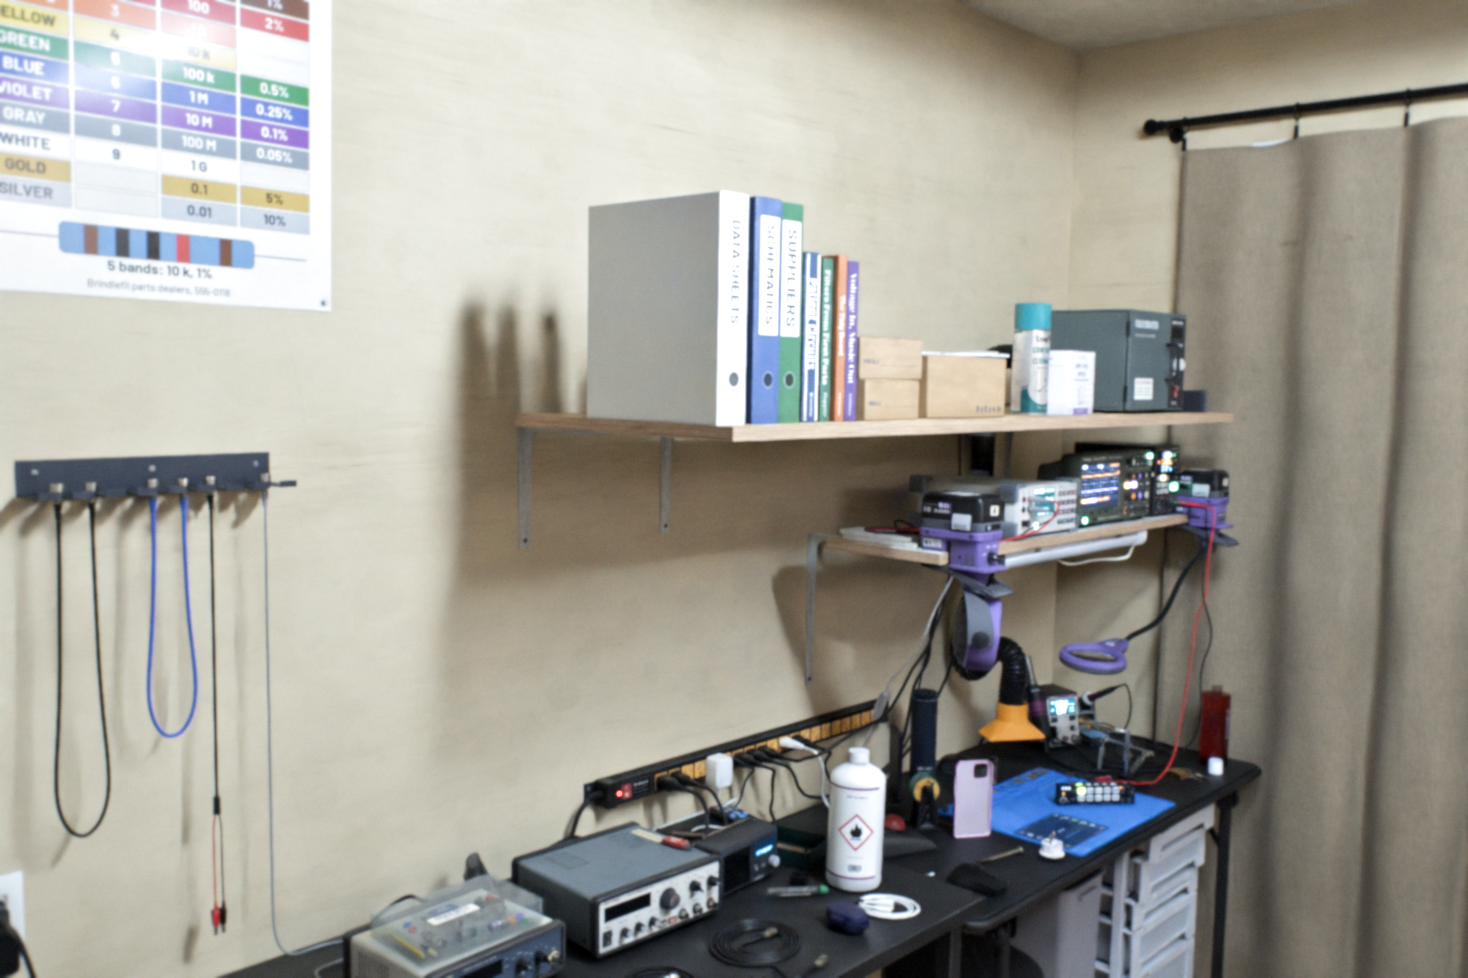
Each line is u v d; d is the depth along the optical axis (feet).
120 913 5.270
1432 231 8.403
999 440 10.003
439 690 6.340
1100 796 8.526
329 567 5.850
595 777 7.146
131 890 5.296
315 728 5.858
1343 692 9.105
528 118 6.479
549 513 6.767
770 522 8.077
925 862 7.503
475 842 6.571
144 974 5.362
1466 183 8.259
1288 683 9.329
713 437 5.293
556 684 6.889
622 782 7.131
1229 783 9.113
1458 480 8.460
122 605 5.184
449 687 6.382
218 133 5.326
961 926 6.585
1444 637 8.580
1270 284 9.382
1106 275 10.371
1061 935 8.307
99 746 5.159
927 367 6.555
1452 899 8.763
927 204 9.065
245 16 5.373
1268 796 9.523
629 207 5.594
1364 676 9.098
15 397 4.837
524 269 6.530
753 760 7.727
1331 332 8.947
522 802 6.777
